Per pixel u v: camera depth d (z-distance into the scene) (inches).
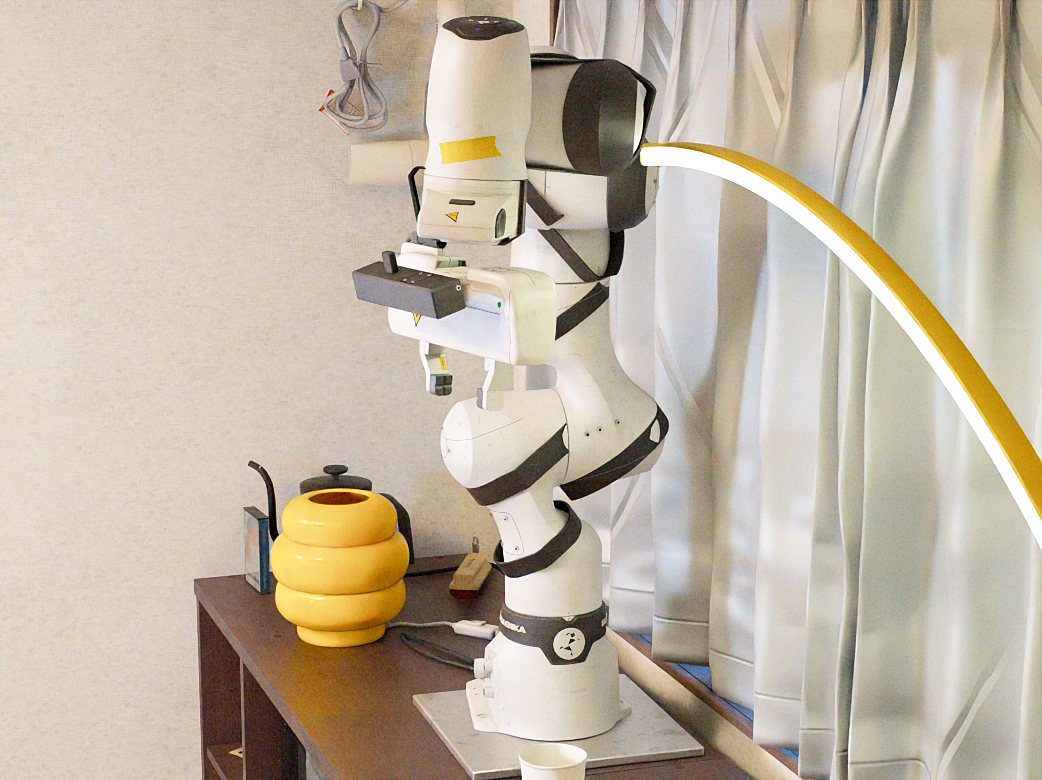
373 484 130.88
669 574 109.01
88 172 122.32
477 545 129.90
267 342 127.28
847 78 89.61
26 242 121.95
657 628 110.00
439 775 98.56
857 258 67.42
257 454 128.30
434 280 74.02
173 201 124.10
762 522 97.59
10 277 122.02
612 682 103.46
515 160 75.28
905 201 86.32
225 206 125.08
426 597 124.59
